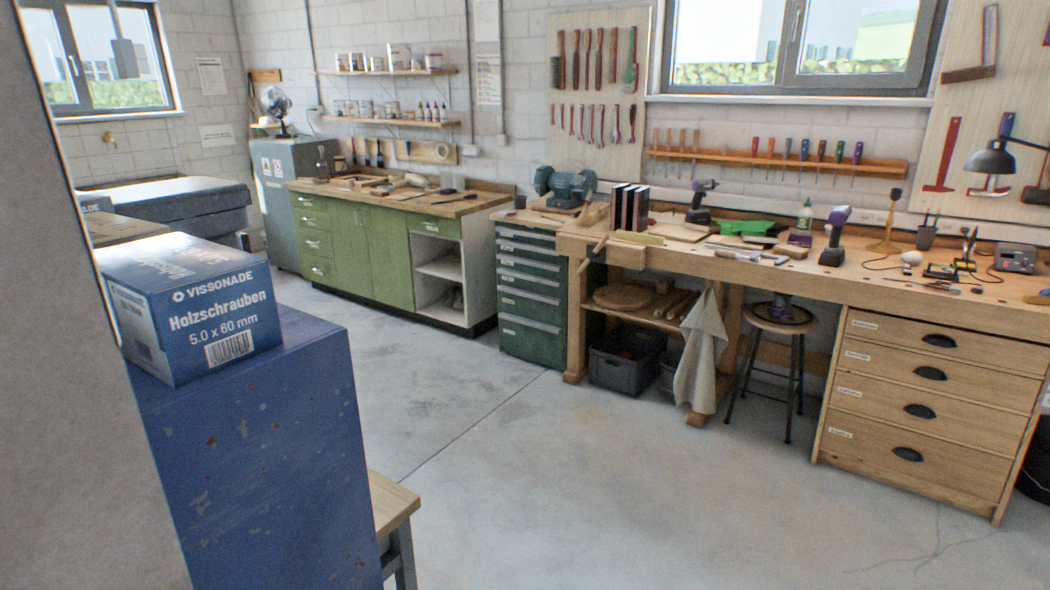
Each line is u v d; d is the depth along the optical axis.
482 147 3.702
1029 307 1.790
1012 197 2.205
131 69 2.198
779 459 2.454
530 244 2.995
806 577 1.885
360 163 4.459
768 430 2.651
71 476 0.218
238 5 4.758
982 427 2.008
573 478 2.356
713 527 2.095
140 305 0.313
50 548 0.217
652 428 2.677
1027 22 2.035
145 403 0.309
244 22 4.781
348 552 0.442
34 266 0.196
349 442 0.420
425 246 3.684
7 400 0.197
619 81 2.988
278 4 4.455
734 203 2.817
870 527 2.085
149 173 4.536
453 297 3.803
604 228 2.747
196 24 4.612
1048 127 2.086
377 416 2.800
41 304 0.199
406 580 1.212
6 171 0.185
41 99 0.188
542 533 2.078
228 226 0.860
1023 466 2.217
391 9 3.796
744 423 2.705
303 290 4.441
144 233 0.420
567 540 2.046
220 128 4.924
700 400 2.562
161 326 0.309
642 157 3.078
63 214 0.199
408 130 4.044
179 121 4.650
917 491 2.241
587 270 3.103
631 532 2.077
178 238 0.401
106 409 0.223
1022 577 1.874
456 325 3.637
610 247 2.508
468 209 3.291
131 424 0.232
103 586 0.235
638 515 2.156
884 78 2.420
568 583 1.874
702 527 2.096
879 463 2.253
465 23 3.461
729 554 1.978
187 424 0.317
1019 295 1.884
